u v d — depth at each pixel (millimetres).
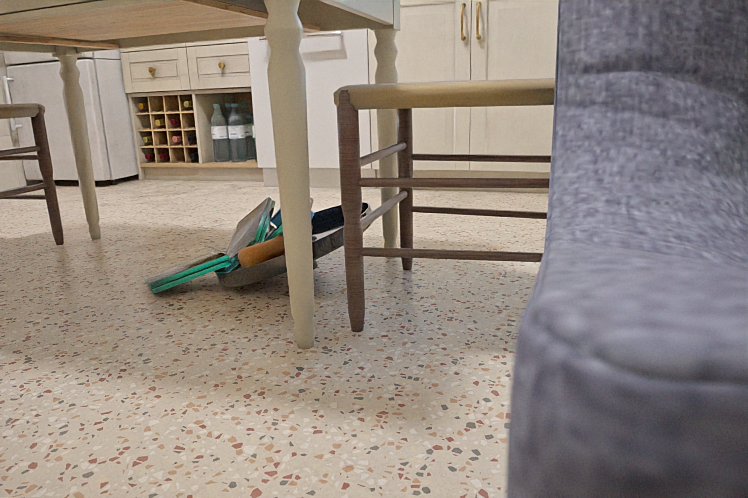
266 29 837
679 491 102
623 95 569
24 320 1156
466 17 2219
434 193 2447
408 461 680
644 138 550
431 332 1044
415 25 2290
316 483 645
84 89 2801
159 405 820
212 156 3082
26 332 1094
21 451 713
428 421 762
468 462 674
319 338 1034
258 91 2590
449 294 1235
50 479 658
